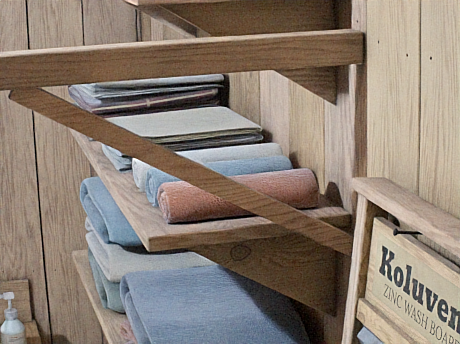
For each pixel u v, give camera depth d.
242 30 1.216
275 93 1.512
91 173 2.531
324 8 1.241
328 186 1.324
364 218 1.106
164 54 1.102
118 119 1.613
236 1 1.207
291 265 1.294
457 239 0.895
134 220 1.255
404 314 1.023
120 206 1.354
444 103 0.988
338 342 1.326
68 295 2.571
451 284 0.929
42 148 2.482
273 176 1.264
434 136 1.015
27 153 2.474
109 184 1.435
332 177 1.308
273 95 1.522
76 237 2.549
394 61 1.095
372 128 1.170
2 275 2.513
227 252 1.265
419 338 0.988
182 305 1.431
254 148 1.419
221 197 1.155
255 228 1.214
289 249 1.288
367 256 1.115
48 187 2.504
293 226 1.187
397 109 1.098
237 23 1.213
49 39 2.437
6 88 1.060
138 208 1.297
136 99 1.719
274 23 1.226
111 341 1.579
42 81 1.069
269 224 1.219
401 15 1.068
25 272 2.528
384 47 1.118
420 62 1.037
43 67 1.067
